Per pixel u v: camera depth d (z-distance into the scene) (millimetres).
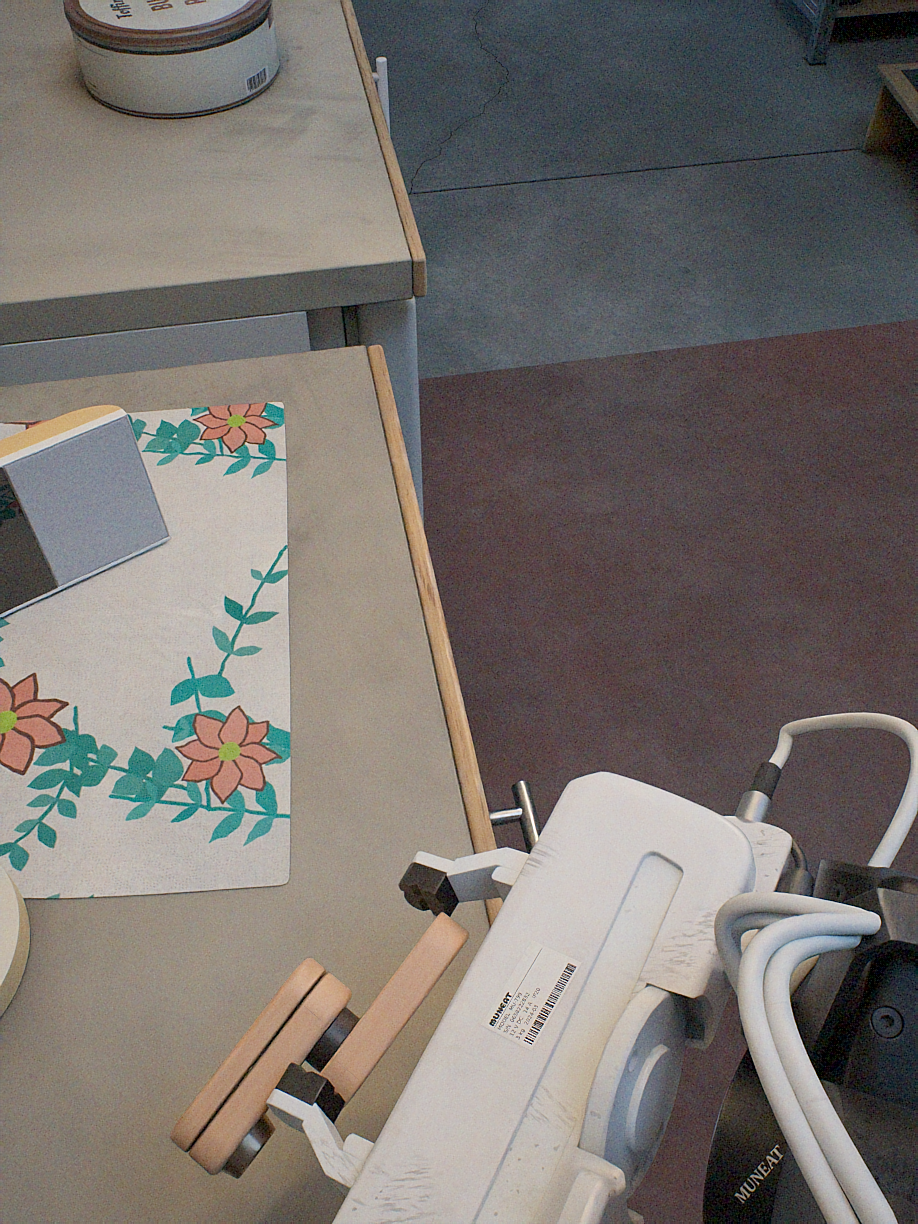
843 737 1659
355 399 771
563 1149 314
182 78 988
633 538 1913
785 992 224
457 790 576
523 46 3081
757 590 1839
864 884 300
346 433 749
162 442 742
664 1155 1296
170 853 553
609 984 347
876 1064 266
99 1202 455
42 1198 456
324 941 525
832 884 310
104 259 876
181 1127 367
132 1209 454
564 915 366
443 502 1967
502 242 2478
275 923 531
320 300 891
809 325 2289
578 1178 295
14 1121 475
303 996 379
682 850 372
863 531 1924
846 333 2273
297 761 587
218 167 964
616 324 2291
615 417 2109
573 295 2353
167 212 919
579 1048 335
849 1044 275
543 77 2967
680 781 1611
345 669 625
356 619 648
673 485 1994
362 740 596
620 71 2989
